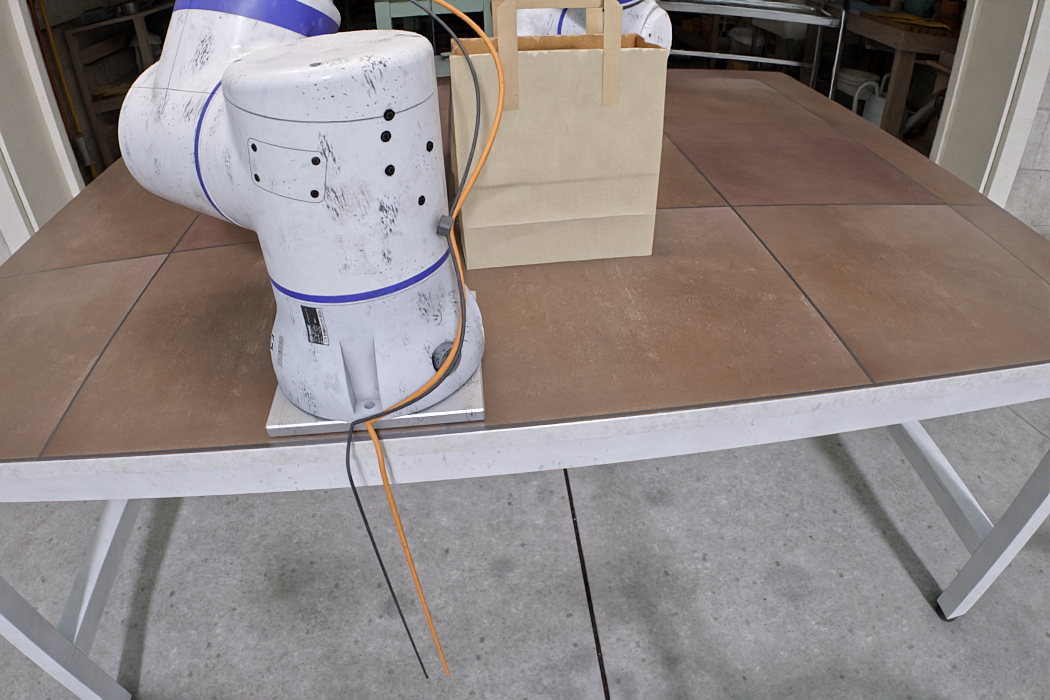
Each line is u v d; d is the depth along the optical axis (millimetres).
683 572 1190
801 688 979
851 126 1224
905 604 1094
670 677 1015
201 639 1048
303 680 1001
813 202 890
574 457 570
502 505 1333
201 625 1072
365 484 559
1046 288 706
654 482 1379
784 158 1039
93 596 879
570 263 738
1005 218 879
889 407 594
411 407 512
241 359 599
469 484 1380
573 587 1170
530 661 1046
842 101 2951
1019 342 611
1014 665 957
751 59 2874
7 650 971
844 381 564
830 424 595
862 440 1460
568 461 573
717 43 4224
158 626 1061
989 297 685
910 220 853
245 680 991
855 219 847
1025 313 657
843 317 648
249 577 1169
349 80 364
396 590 1161
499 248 718
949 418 1509
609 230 724
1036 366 579
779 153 1059
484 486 1376
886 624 1064
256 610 1109
